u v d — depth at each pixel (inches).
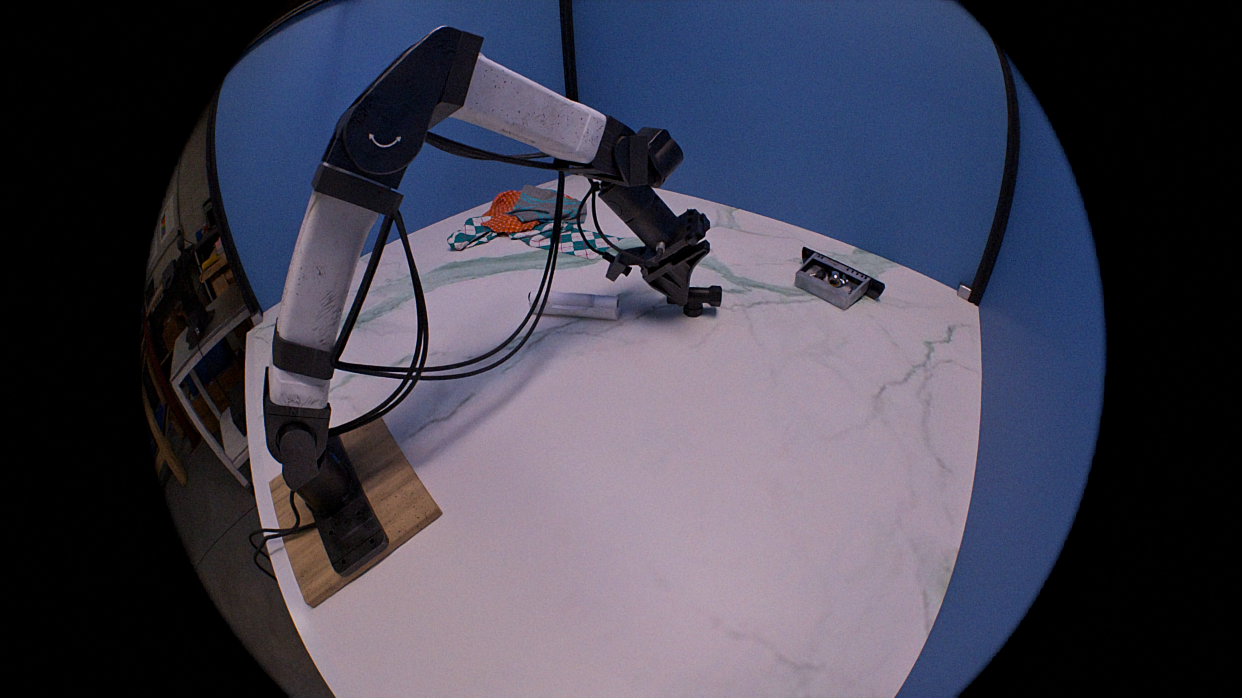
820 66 24.16
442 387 19.08
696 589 11.22
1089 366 4.35
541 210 34.64
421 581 11.24
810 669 8.42
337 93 24.07
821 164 29.35
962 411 15.76
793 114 28.49
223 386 53.01
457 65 8.58
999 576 5.85
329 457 11.96
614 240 31.86
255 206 22.69
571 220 35.84
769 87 28.44
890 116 22.57
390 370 12.14
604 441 16.27
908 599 9.42
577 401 18.12
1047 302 9.50
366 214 9.42
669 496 14.10
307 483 10.72
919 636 8.06
